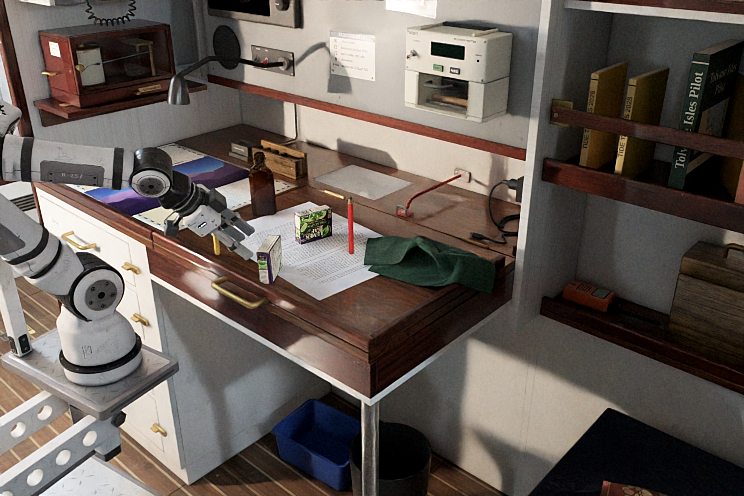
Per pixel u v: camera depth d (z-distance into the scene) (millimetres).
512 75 1401
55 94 1914
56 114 1849
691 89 1227
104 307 1409
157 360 1531
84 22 1966
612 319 1607
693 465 1423
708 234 1502
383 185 1932
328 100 1782
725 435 1456
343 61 1701
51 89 1921
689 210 1266
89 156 1162
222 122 2425
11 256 1277
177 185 1242
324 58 1742
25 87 1898
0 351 2604
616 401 1612
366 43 1632
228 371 1982
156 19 2127
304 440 2161
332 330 1250
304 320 1301
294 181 1961
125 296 1818
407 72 1462
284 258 1529
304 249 1569
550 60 1337
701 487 1369
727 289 1383
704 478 1391
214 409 1985
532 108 1373
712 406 1454
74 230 1902
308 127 2260
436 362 1981
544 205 1506
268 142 2061
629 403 1589
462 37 1343
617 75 1407
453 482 2008
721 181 1390
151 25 1933
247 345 2009
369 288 1410
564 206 1586
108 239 1773
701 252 1435
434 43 1391
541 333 1693
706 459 1439
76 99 1839
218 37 1994
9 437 1432
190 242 1605
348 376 1270
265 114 2386
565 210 1597
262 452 2119
